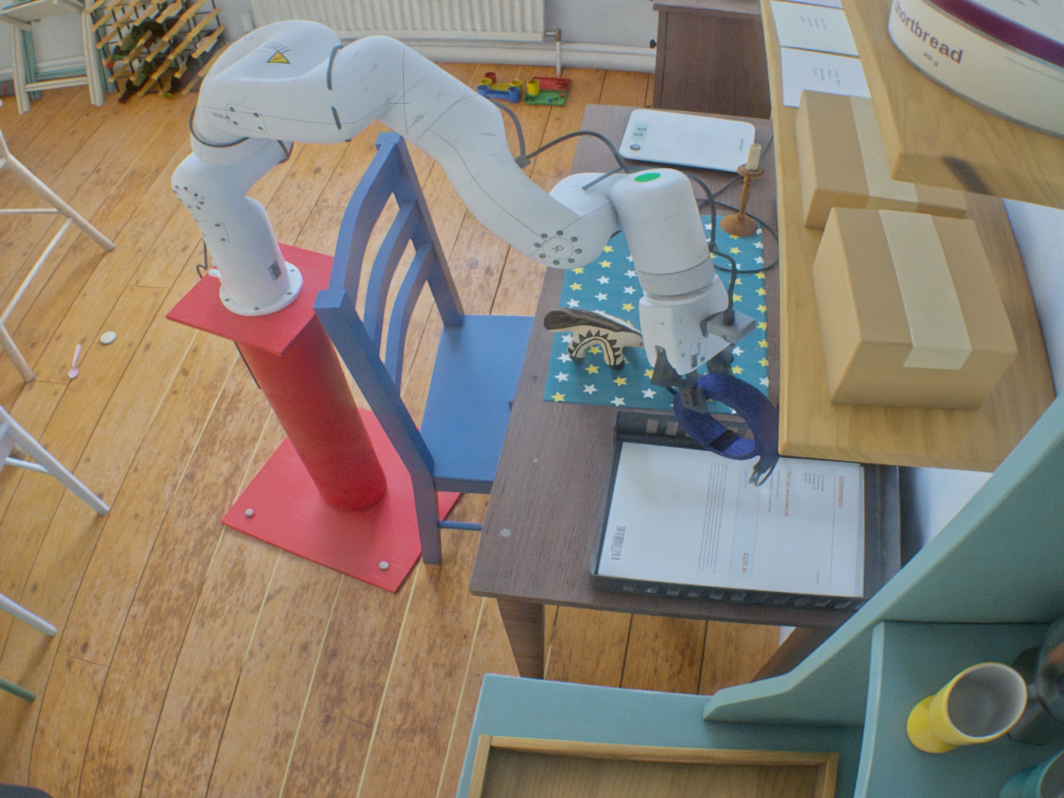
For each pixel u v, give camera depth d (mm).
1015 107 427
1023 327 755
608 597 1031
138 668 1714
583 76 2998
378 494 1933
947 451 675
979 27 398
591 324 1195
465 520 1931
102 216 2638
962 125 433
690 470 1126
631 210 845
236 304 1325
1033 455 292
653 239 858
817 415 703
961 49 423
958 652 438
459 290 2356
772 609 1010
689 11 1662
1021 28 376
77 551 1894
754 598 1016
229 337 1300
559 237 829
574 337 1213
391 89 809
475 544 1893
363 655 1739
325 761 1591
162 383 2197
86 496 1877
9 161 2020
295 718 1650
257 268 1255
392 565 1854
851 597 948
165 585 1842
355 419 1685
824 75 1017
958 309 648
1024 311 767
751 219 1417
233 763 1582
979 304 651
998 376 650
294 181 2680
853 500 1087
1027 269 799
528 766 743
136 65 3219
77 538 1916
